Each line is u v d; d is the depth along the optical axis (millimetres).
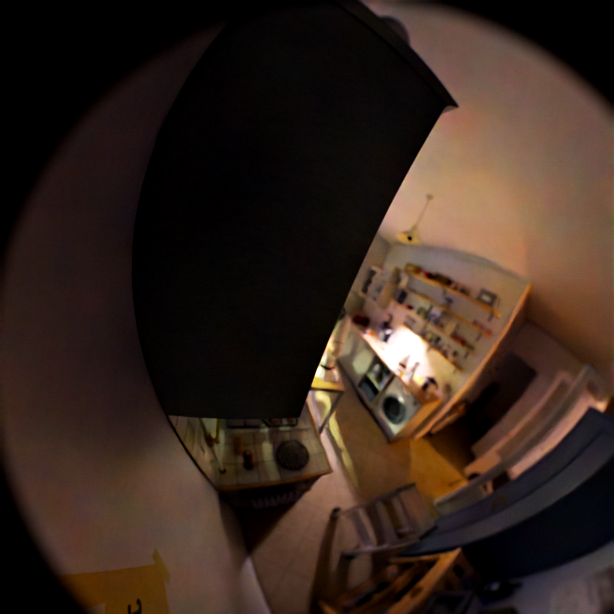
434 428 2532
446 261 2228
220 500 472
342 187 133
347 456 1841
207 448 443
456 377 2074
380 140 96
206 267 127
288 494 681
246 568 390
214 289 146
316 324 239
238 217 113
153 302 108
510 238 871
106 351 56
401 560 756
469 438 3192
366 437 2220
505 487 800
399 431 2121
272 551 696
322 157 100
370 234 185
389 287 3055
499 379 3423
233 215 109
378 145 101
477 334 1852
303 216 142
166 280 106
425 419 2407
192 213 83
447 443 2756
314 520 1073
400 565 743
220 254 127
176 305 129
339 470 1639
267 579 473
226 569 189
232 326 183
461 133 262
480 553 410
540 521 247
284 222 138
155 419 153
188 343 161
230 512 593
